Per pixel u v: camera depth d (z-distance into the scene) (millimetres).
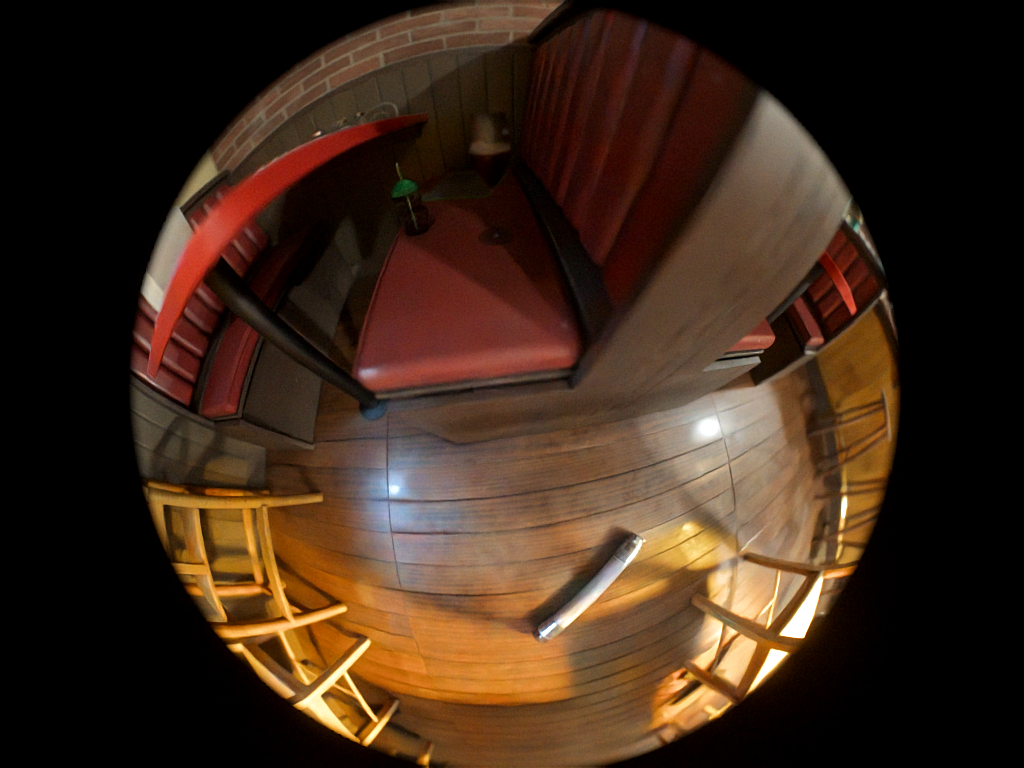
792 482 538
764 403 731
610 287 248
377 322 316
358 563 515
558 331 303
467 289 337
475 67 225
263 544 268
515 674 355
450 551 563
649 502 611
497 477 658
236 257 352
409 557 546
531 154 439
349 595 451
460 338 299
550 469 667
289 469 624
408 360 288
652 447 684
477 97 356
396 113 306
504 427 544
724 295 153
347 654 240
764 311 172
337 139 107
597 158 201
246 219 52
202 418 246
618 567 484
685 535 549
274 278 435
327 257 769
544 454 685
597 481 648
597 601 485
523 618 471
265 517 311
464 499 633
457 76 253
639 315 184
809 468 537
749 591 358
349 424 715
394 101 285
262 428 410
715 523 549
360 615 419
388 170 561
